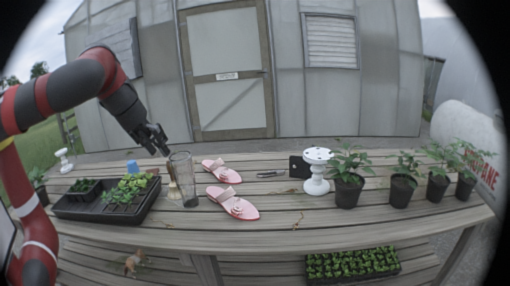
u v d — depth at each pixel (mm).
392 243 625
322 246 656
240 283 1143
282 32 2798
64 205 918
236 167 1145
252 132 3559
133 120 496
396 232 644
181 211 883
